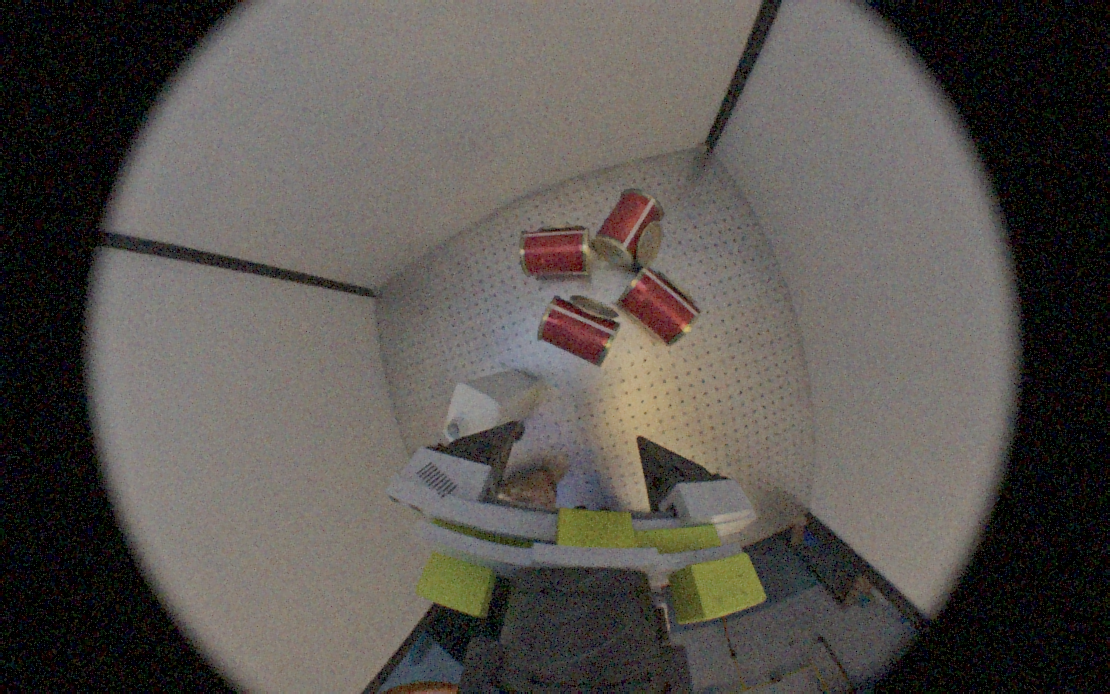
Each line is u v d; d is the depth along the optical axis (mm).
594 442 381
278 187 135
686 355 342
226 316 152
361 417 408
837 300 181
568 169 357
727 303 322
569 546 52
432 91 144
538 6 73
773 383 296
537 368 407
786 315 288
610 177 369
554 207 399
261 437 181
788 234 238
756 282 304
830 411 220
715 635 422
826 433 228
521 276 415
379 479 389
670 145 314
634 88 191
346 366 407
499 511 69
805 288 241
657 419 354
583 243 302
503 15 78
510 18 83
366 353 475
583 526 59
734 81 145
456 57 113
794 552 592
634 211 281
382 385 500
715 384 328
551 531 64
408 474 76
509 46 116
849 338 171
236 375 162
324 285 369
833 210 137
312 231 241
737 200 305
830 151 97
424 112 167
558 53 134
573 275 391
